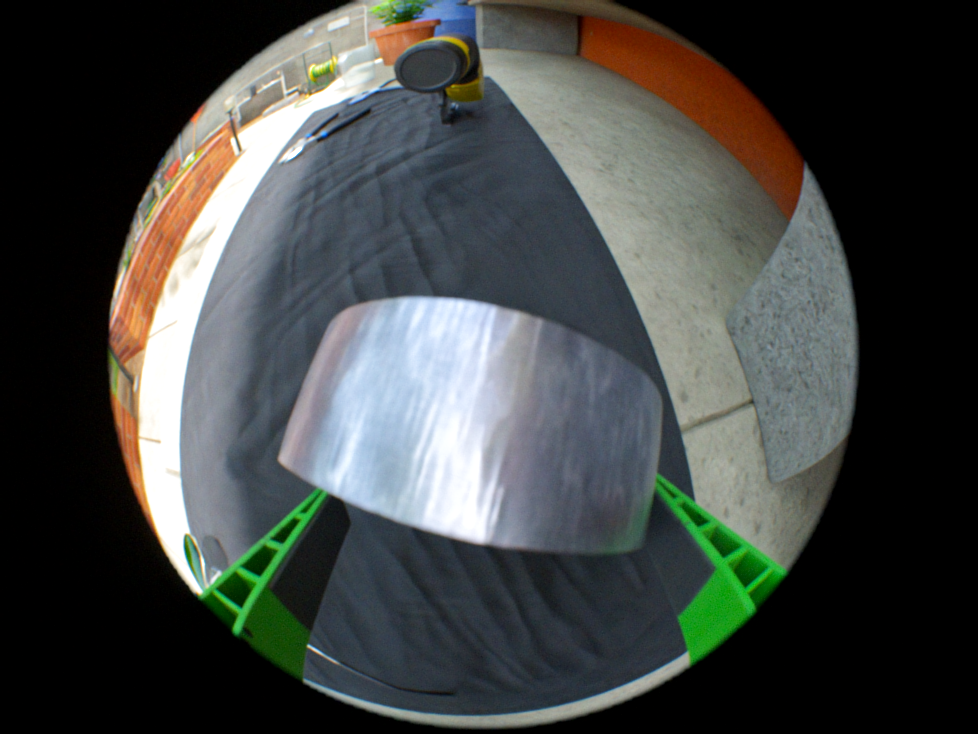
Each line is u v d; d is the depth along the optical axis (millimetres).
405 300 58
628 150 270
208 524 114
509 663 92
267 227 222
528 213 211
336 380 55
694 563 50
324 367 60
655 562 70
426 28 442
